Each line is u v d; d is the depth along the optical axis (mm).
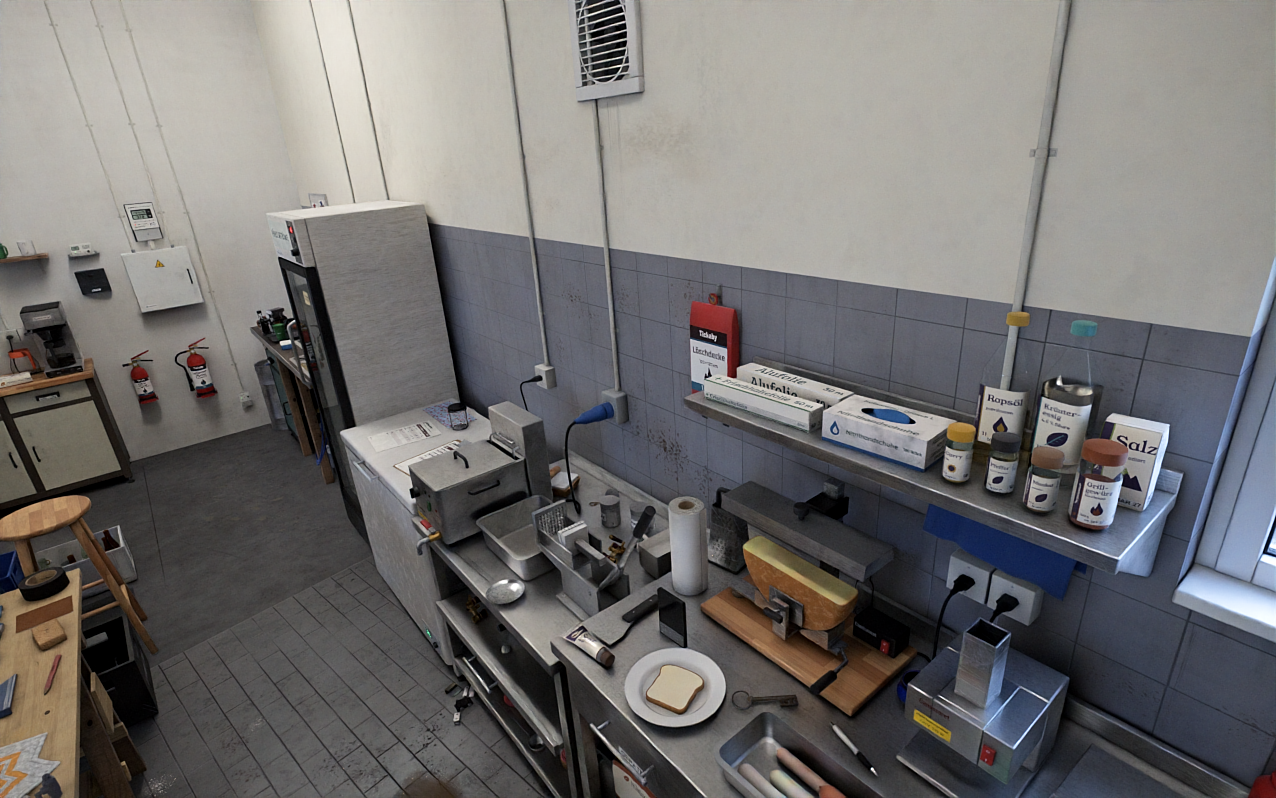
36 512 2797
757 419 1491
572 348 2574
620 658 1594
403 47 2997
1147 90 996
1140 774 1184
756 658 1565
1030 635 1401
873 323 1484
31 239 4404
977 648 1126
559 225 2394
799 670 1483
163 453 5178
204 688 2814
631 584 2012
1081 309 1150
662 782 1394
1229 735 1158
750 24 1514
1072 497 1030
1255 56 897
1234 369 1010
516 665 2220
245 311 5296
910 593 1619
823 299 1573
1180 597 1139
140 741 2576
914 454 1221
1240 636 1103
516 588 2021
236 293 5225
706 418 2000
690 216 1848
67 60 4285
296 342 4484
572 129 2166
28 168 4308
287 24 4262
